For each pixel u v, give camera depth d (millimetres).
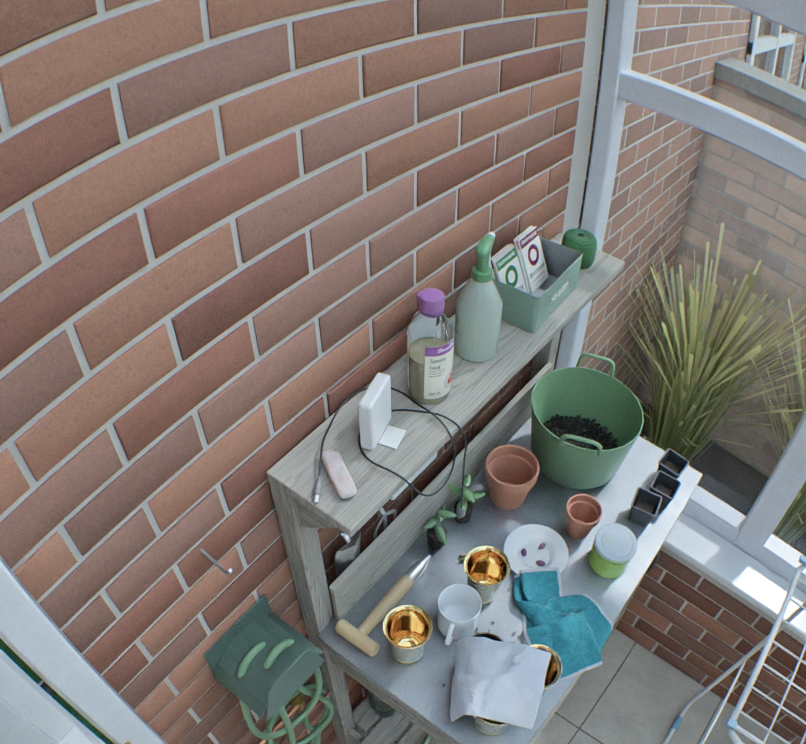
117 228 584
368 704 2015
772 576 1796
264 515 1098
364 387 1140
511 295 1171
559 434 1657
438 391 1078
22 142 436
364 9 630
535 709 1176
